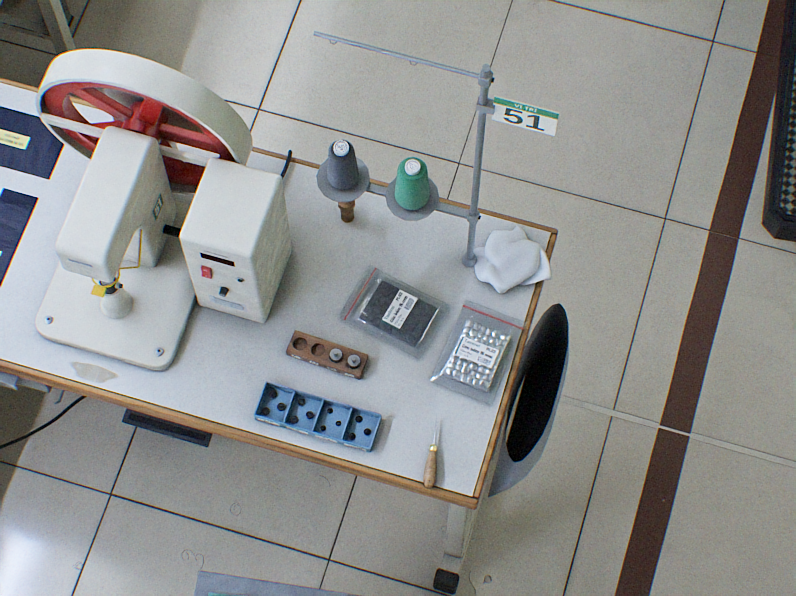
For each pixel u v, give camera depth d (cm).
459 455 298.8
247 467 376.2
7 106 326.4
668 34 418.7
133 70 277.5
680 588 365.3
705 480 374.5
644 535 369.8
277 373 304.9
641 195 401.7
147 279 309.8
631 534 369.9
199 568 367.5
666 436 378.5
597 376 384.1
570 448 377.5
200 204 284.7
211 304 307.0
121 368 305.4
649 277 393.6
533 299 310.2
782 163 395.5
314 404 302.3
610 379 383.8
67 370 305.3
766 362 385.2
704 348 386.6
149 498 373.6
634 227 398.5
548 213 400.0
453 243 314.6
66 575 367.0
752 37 418.3
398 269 312.7
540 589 365.3
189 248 285.6
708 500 372.8
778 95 406.0
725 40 418.0
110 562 368.1
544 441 312.5
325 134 408.4
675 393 382.4
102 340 305.2
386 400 302.8
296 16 421.3
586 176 403.7
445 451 299.1
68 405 382.1
